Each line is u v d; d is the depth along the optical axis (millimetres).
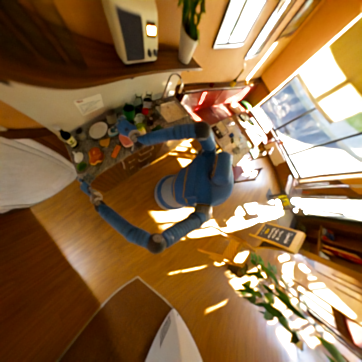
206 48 876
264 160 3071
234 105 2259
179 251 1820
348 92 1793
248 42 1168
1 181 865
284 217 3014
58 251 1255
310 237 2752
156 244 515
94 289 1291
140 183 1853
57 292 1202
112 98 805
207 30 785
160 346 1294
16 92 517
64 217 1361
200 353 1567
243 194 2471
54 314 1184
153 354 1302
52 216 1308
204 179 866
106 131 934
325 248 2580
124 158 986
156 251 513
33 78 382
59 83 405
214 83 1450
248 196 2516
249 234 2303
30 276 1176
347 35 1703
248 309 1976
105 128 930
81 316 1228
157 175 1961
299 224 3103
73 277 1252
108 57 506
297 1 1307
